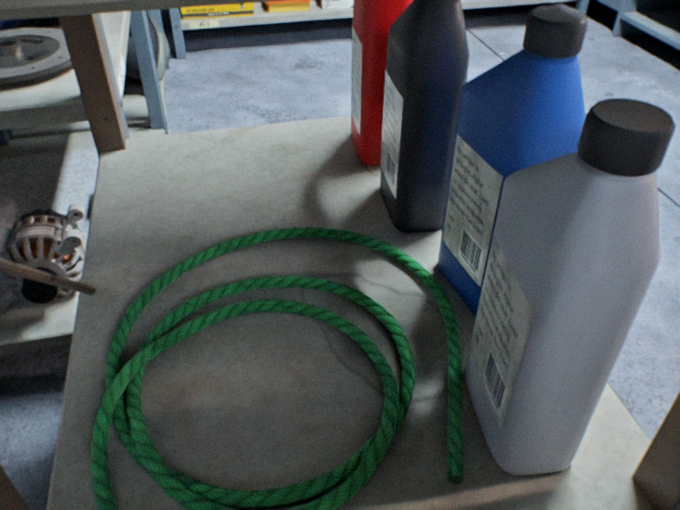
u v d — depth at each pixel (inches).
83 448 16.59
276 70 88.17
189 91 82.38
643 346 45.86
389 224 24.80
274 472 16.02
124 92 68.92
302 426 17.15
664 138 10.30
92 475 15.65
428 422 17.25
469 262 19.98
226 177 27.66
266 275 22.28
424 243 23.80
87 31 26.00
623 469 16.09
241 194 26.55
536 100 15.57
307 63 90.29
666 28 90.84
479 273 19.52
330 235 23.71
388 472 16.02
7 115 30.02
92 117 28.34
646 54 93.18
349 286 21.81
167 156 29.17
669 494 14.54
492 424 16.03
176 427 17.12
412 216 23.70
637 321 47.94
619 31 98.62
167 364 18.94
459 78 20.37
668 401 41.85
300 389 18.17
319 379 18.47
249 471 16.04
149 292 20.97
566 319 12.25
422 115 21.00
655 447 14.80
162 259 23.01
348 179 27.53
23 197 51.60
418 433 16.97
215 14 89.52
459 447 16.14
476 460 16.30
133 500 15.41
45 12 5.00
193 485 15.27
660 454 14.65
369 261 22.92
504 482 15.80
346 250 23.45
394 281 22.02
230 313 20.27
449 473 15.65
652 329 47.25
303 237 23.95
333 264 22.78
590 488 15.67
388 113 23.32
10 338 39.02
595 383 13.67
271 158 29.02
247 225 24.74
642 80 85.34
